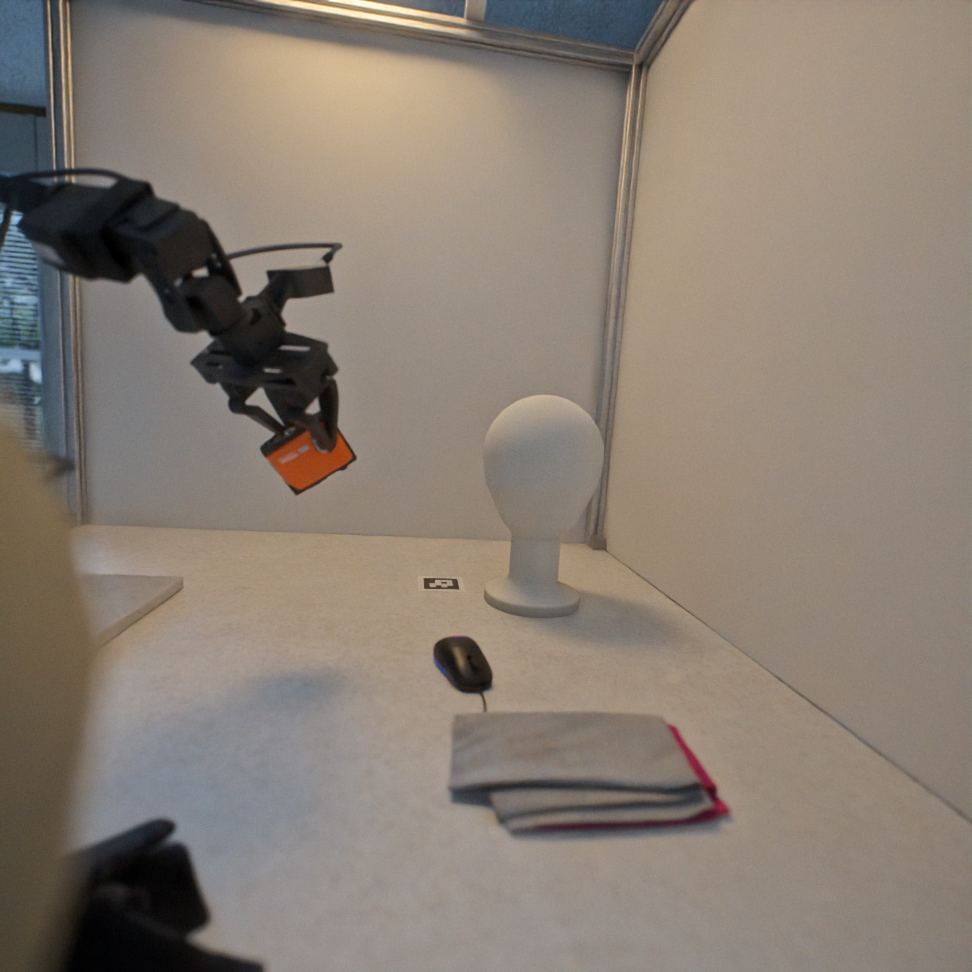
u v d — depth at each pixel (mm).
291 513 1090
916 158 445
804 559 549
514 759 384
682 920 283
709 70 795
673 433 849
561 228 1080
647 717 435
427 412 1097
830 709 505
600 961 258
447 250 1058
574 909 285
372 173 1021
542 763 381
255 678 502
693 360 798
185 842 311
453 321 1078
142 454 1039
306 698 474
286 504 1087
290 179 1005
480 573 895
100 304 993
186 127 971
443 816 345
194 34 953
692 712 495
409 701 480
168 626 603
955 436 400
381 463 1099
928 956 273
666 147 930
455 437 1111
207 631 597
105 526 1035
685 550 792
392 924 270
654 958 262
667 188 918
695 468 776
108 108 952
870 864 330
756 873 317
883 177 477
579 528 1174
